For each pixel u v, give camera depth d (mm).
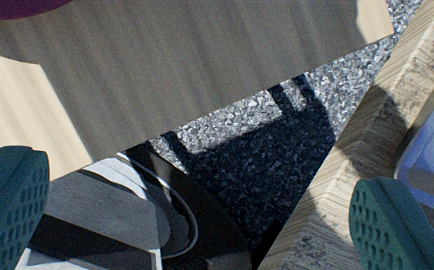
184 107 356
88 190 728
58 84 338
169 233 983
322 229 413
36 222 123
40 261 533
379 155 400
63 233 587
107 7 327
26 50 328
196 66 348
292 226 426
